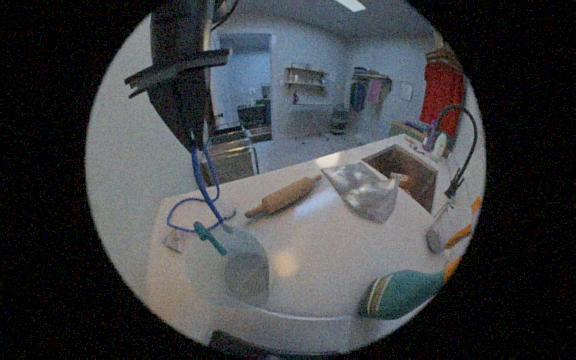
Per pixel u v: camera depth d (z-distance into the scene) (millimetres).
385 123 2178
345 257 172
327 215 262
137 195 157
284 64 2036
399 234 180
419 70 924
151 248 126
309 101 2741
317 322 67
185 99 77
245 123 4028
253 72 3608
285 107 2586
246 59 3227
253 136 3177
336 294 113
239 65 3258
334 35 1901
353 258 167
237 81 3560
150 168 242
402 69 1263
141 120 196
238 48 2867
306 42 1871
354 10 741
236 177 839
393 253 147
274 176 387
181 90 67
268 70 3774
